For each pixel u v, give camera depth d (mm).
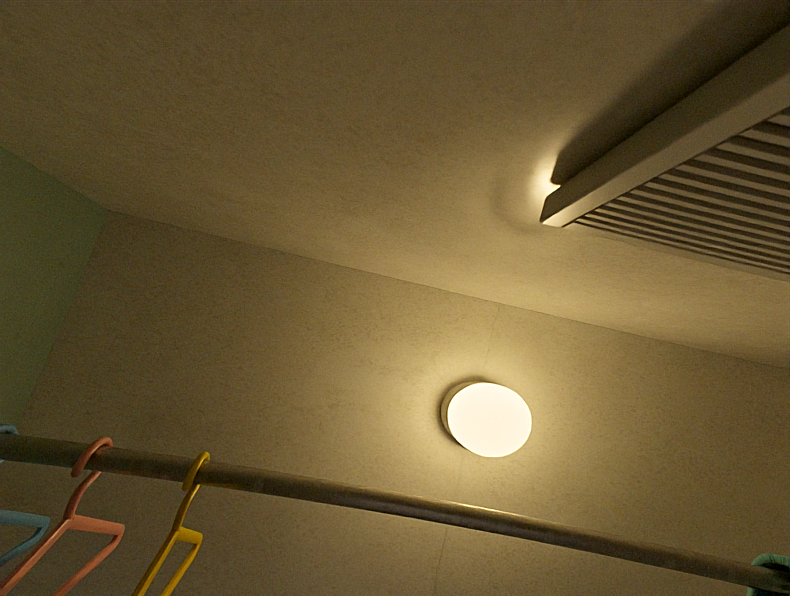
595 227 347
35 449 392
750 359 976
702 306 626
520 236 488
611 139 280
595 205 307
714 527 945
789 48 175
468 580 857
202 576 788
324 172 424
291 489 419
